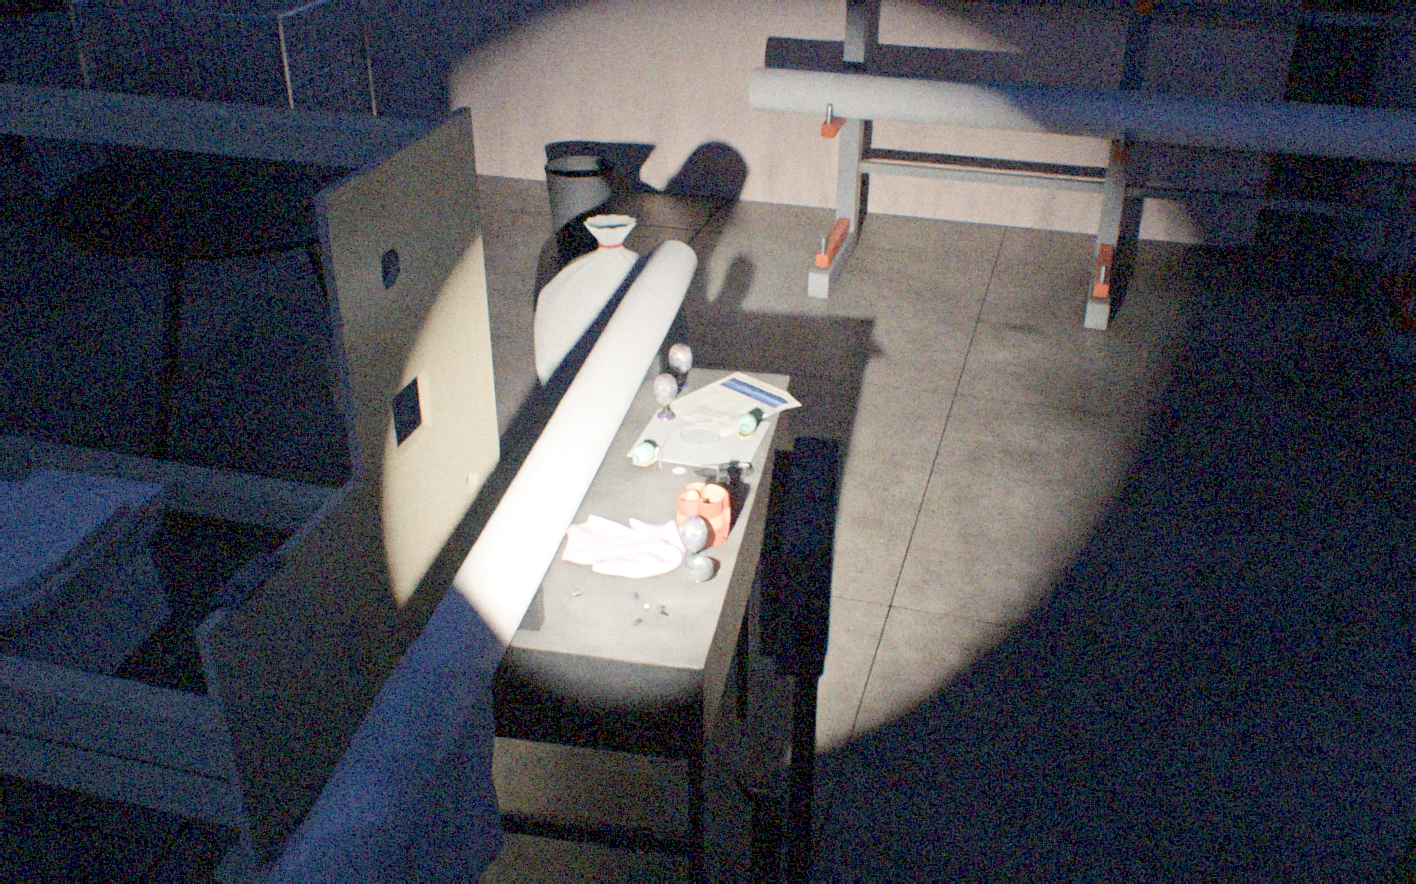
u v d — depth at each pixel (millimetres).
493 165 6780
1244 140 4850
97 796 3028
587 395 3022
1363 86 5164
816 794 3039
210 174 4408
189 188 4286
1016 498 4138
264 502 3852
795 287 5564
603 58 6364
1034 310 5368
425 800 2020
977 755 3150
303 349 5040
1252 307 5399
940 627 3575
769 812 1649
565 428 2888
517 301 5432
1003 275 5682
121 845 2901
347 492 2947
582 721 2572
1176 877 2831
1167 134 4913
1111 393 4747
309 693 2935
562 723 2584
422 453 3260
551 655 2509
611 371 3138
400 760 2014
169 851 2887
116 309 5353
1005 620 3602
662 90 6357
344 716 3069
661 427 3241
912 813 2989
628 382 3162
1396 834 2938
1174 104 4892
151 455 4352
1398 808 3006
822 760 3134
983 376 4860
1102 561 3844
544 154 6675
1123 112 4922
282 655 2779
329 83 6821
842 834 2934
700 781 2599
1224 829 2950
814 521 1358
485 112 6658
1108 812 2993
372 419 3002
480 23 6452
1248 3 5505
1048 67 5834
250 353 5009
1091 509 4084
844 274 5687
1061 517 4045
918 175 5670
